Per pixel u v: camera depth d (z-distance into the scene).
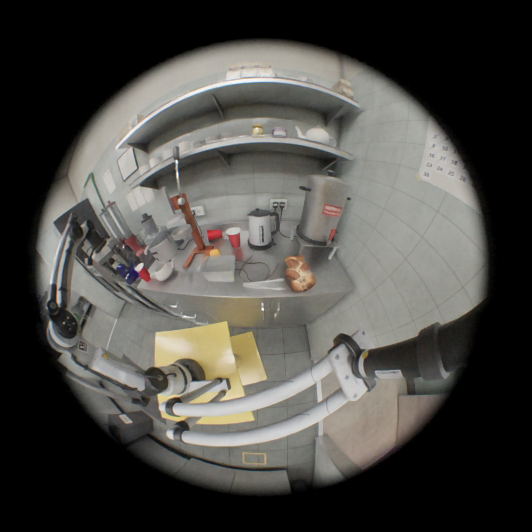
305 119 0.242
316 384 0.645
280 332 1.084
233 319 0.794
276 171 0.521
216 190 0.597
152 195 0.506
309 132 0.255
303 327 1.105
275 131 0.264
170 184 0.493
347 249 0.515
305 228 0.509
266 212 0.542
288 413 0.457
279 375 0.762
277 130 0.258
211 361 0.313
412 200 0.104
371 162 0.199
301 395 0.586
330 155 0.317
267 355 0.915
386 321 0.234
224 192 0.615
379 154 0.141
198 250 0.661
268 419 0.421
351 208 0.430
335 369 0.059
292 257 0.536
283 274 0.528
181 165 0.386
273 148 0.368
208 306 0.581
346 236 0.513
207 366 0.296
